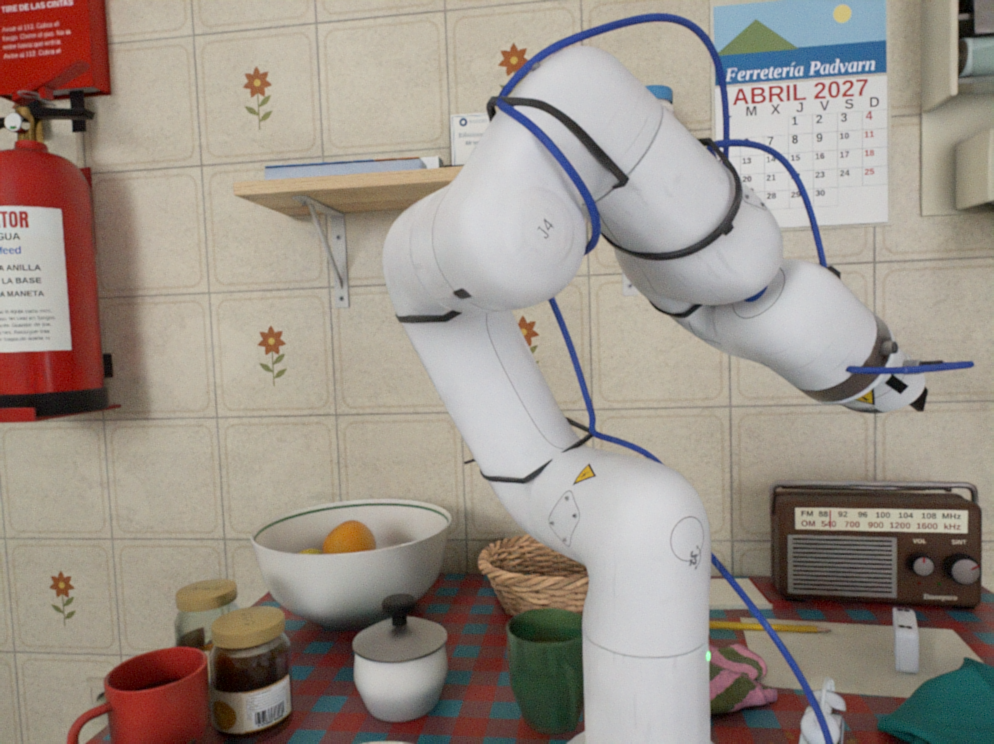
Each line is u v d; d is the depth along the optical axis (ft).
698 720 1.353
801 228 3.146
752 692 2.127
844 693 2.202
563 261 1.167
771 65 3.122
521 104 1.181
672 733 1.326
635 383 3.307
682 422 3.291
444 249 1.183
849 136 3.094
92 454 3.695
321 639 2.741
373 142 3.389
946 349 3.120
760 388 3.235
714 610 2.882
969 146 2.928
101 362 3.403
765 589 3.089
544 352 3.352
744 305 1.576
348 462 3.516
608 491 1.369
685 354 3.268
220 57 3.459
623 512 1.325
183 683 1.834
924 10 3.002
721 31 3.141
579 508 1.414
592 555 1.372
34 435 3.731
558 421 1.686
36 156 3.133
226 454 3.597
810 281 1.497
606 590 1.340
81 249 3.265
